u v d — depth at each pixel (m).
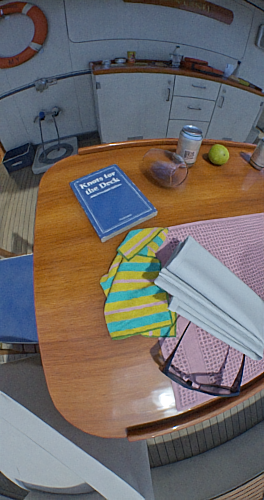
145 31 0.744
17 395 0.235
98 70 0.782
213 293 0.232
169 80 0.923
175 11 0.521
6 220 1.294
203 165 0.487
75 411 0.217
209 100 1.096
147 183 0.441
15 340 0.464
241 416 0.641
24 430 0.177
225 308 0.228
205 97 1.068
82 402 0.226
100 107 1.072
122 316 0.283
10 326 0.482
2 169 1.640
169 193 0.426
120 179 0.424
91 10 0.484
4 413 0.191
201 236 0.369
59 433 0.183
